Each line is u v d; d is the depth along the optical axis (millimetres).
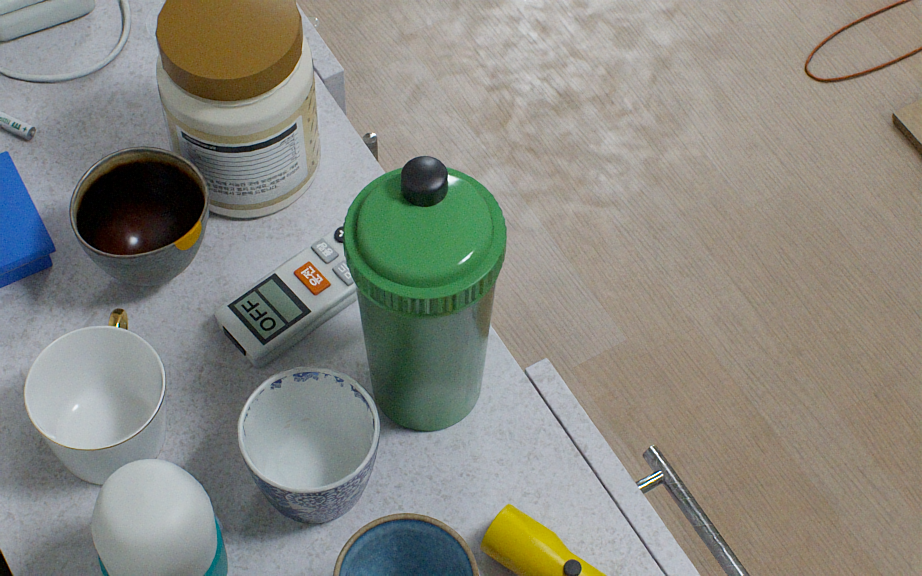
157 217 1232
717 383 2052
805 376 2058
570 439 1175
